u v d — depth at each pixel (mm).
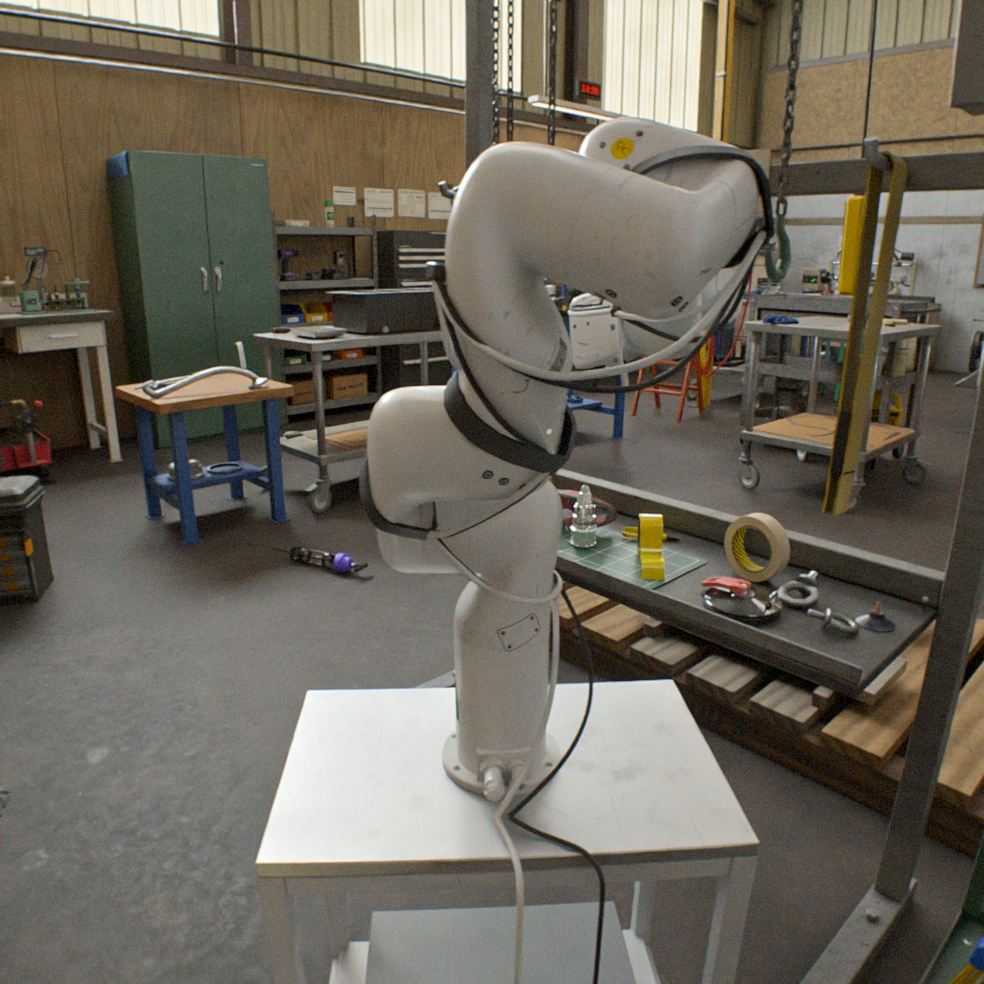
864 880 1381
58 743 1800
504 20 6645
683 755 788
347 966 984
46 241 4445
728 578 1176
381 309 3572
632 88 8001
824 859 1438
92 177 4538
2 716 1903
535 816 701
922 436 5111
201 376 3085
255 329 5023
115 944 1245
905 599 1173
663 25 8120
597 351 978
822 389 6722
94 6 4470
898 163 984
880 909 1254
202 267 4682
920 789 1201
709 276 497
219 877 1405
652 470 4245
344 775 759
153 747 1798
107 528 3325
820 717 1738
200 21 4922
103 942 1248
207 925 1294
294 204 5503
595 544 1415
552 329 518
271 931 663
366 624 2448
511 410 538
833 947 1183
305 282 5328
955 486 3933
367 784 746
